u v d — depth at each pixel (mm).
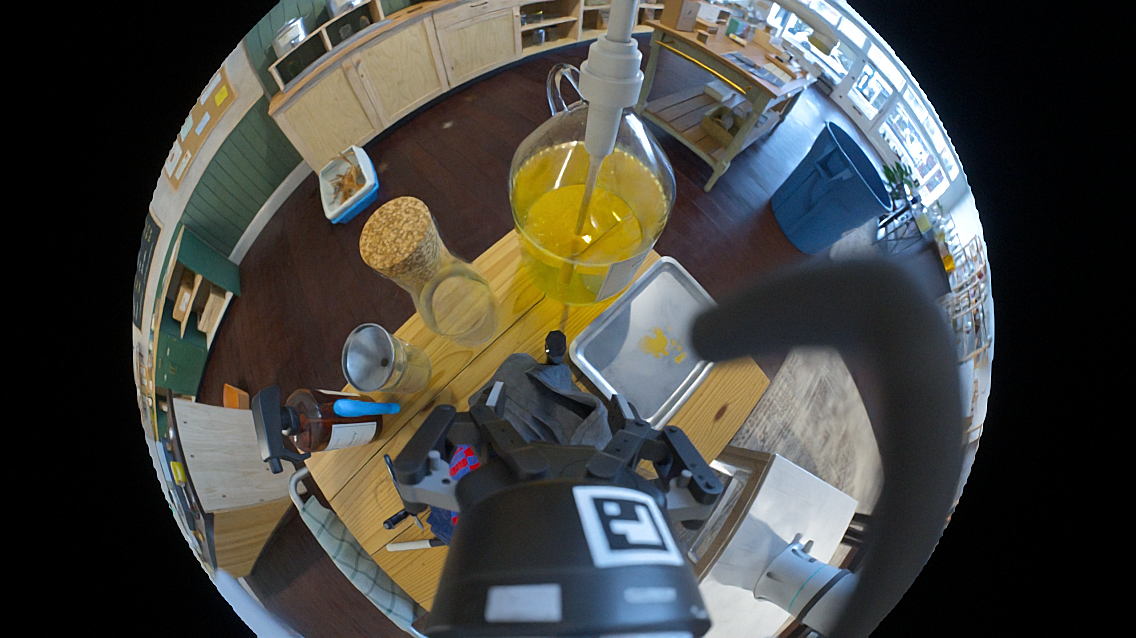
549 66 1775
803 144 1786
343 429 265
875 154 2299
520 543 51
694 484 108
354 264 1317
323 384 1166
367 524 321
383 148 1521
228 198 849
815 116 2073
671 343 400
